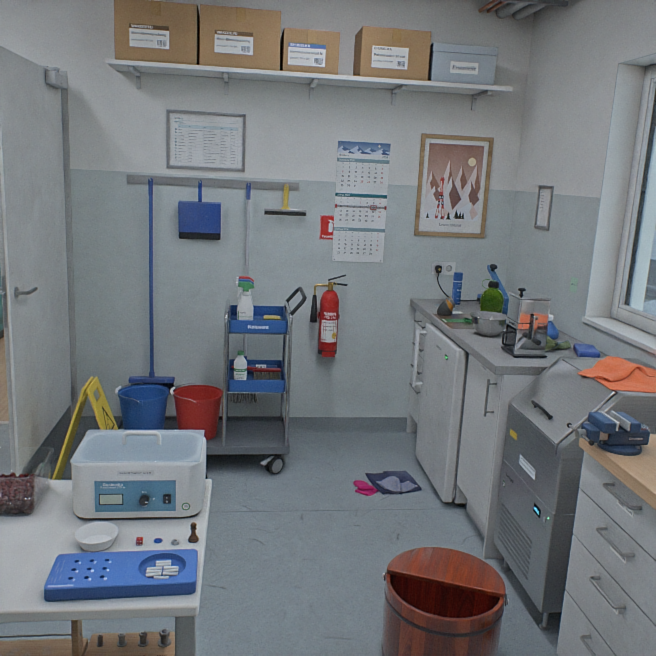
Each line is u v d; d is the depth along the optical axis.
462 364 3.312
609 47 3.176
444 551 2.492
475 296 4.364
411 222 4.208
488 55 3.771
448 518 3.394
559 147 3.659
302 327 4.271
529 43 4.056
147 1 3.496
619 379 2.513
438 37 3.986
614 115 3.148
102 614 1.398
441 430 3.519
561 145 3.636
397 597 2.235
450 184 4.181
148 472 1.715
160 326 4.161
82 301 4.071
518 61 4.072
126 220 4.000
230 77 3.839
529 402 2.730
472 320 3.373
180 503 1.744
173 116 3.901
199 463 1.751
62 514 1.755
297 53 3.639
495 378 2.951
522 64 4.078
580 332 3.388
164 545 1.637
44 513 1.756
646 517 1.796
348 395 4.407
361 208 4.147
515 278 4.210
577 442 2.381
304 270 4.193
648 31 2.869
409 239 4.230
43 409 3.566
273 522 3.270
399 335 4.360
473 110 4.099
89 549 1.589
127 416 3.739
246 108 3.943
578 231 3.431
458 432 3.391
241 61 3.611
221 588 2.738
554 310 3.675
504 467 2.889
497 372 2.852
